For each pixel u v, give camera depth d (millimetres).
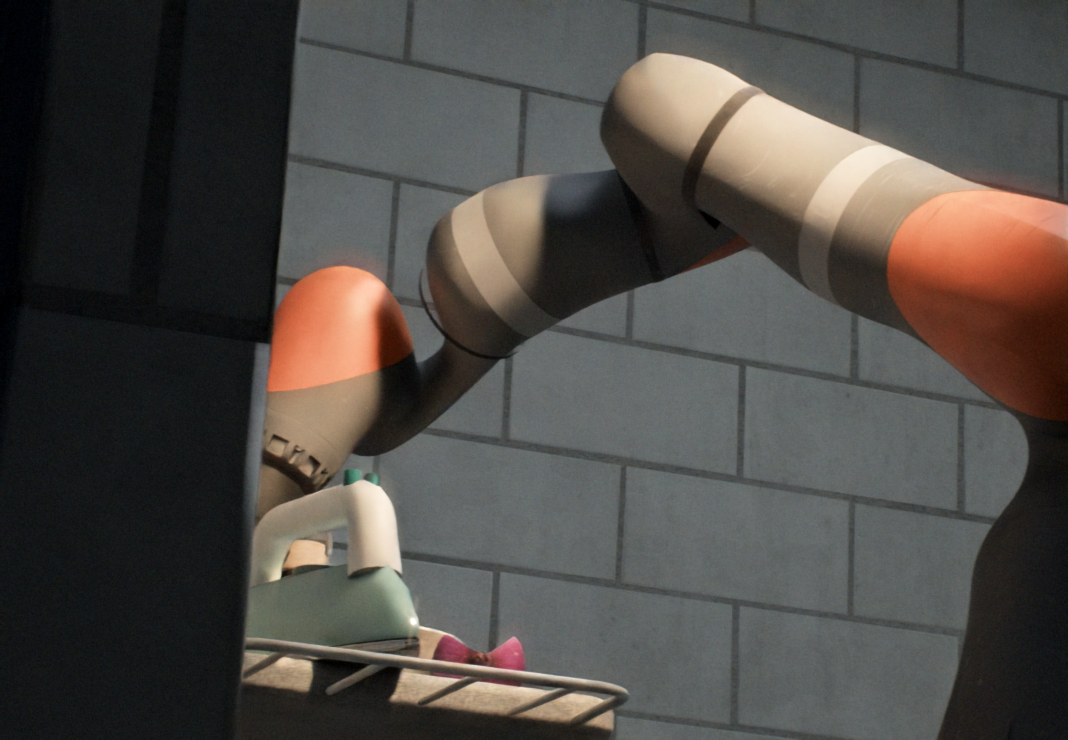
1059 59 5237
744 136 2144
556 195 2295
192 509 1180
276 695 1809
